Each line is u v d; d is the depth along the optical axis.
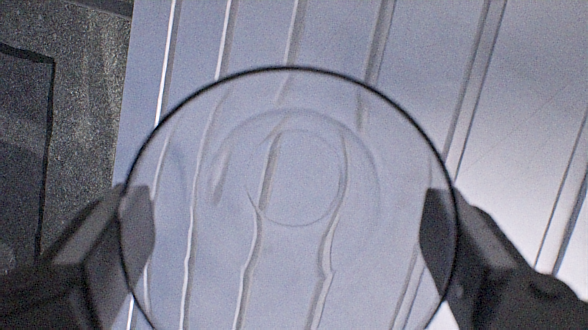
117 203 0.102
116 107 1.477
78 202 1.635
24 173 1.835
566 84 0.198
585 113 0.195
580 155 0.206
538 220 0.207
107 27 1.476
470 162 0.222
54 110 1.683
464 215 0.101
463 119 0.234
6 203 1.937
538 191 0.206
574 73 0.196
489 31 0.224
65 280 0.083
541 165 0.205
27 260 1.869
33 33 1.729
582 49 0.194
